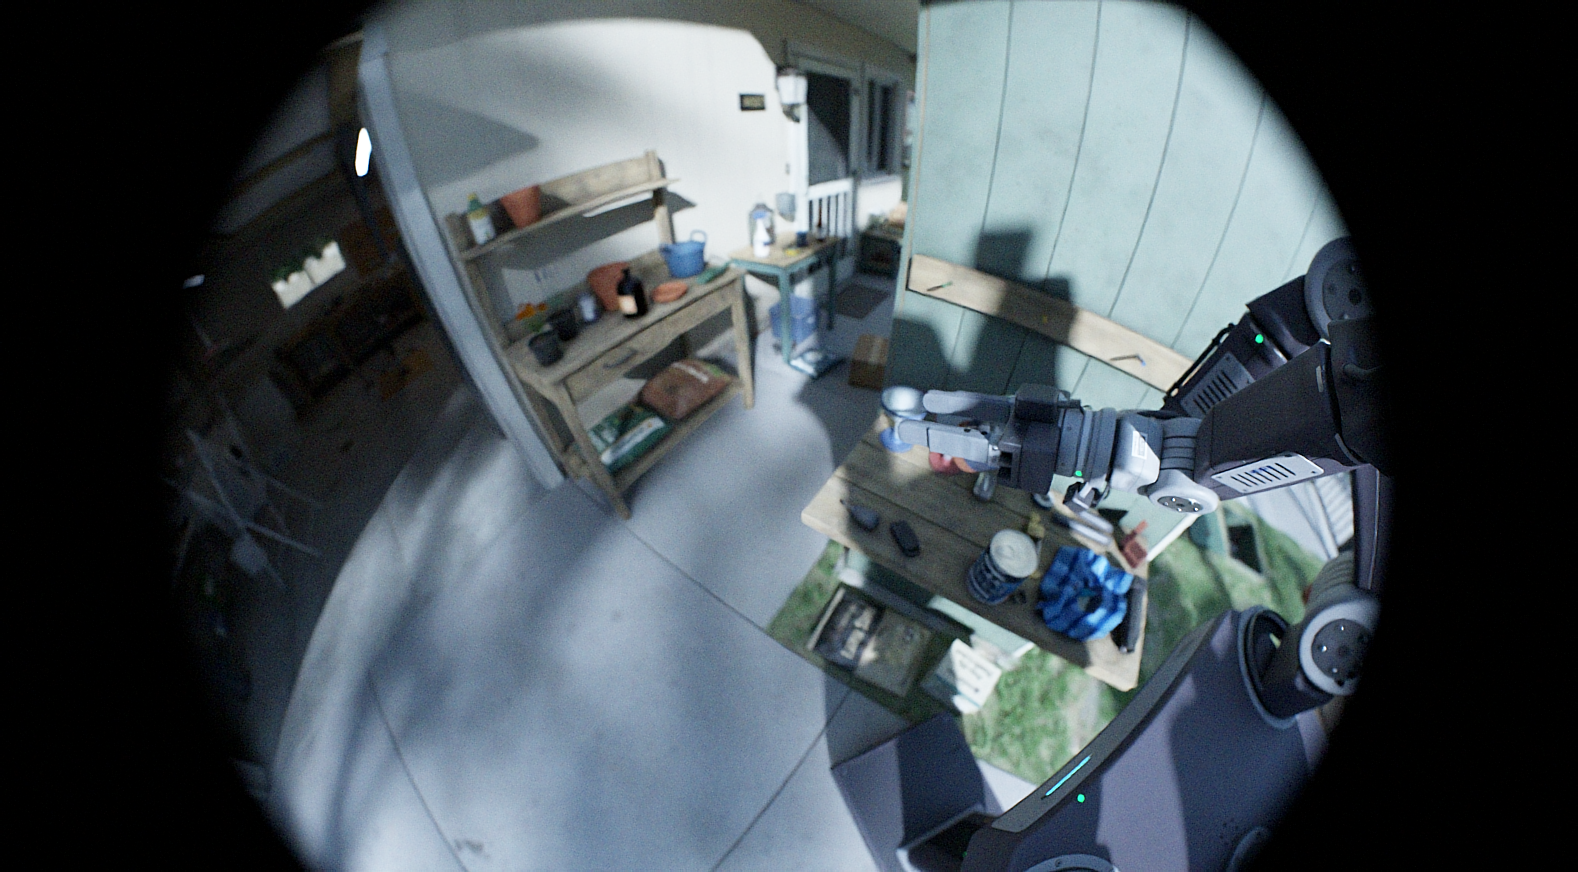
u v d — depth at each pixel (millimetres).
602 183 1353
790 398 2375
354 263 3276
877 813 805
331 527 1797
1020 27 272
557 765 1064
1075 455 266
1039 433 277
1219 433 157
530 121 994
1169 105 222
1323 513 1294
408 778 904
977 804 775
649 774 1072
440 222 950
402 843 701
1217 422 160
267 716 827
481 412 2523
